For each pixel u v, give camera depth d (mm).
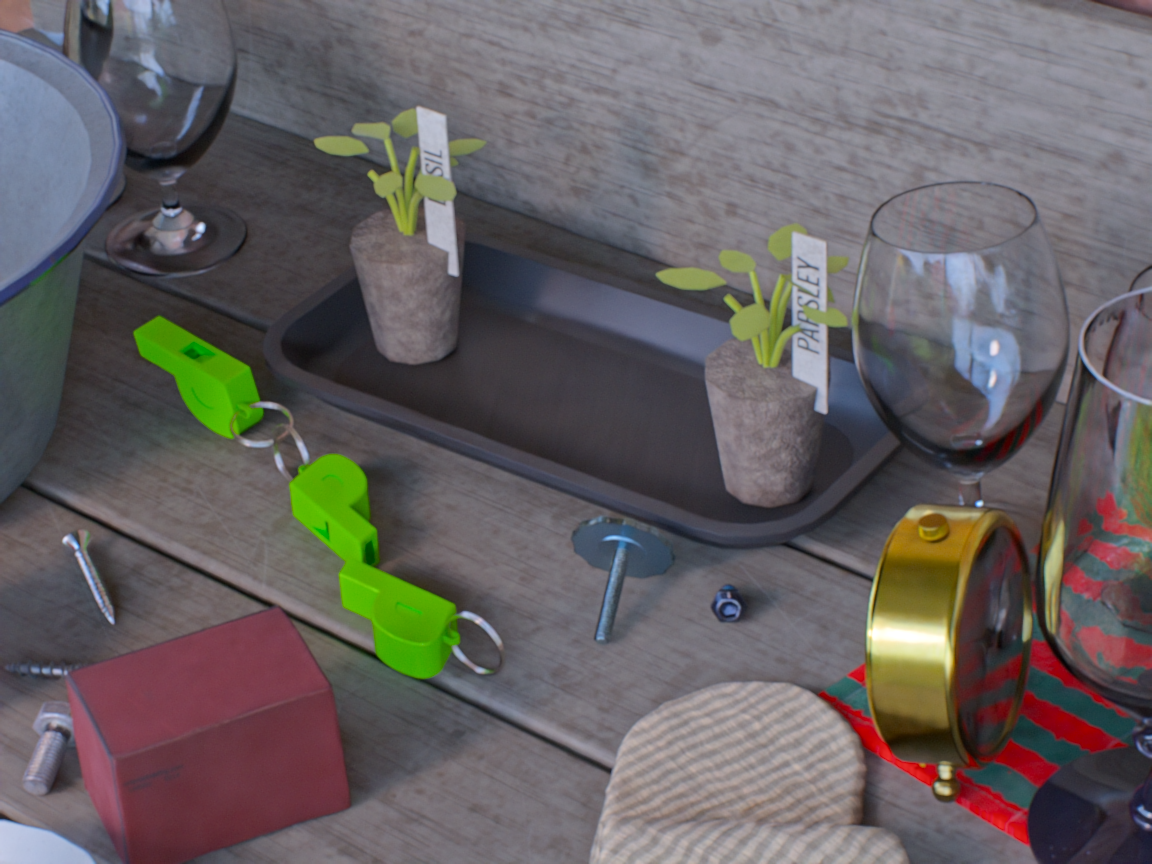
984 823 898
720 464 1072
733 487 1048
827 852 861
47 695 988
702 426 1095
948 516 883
